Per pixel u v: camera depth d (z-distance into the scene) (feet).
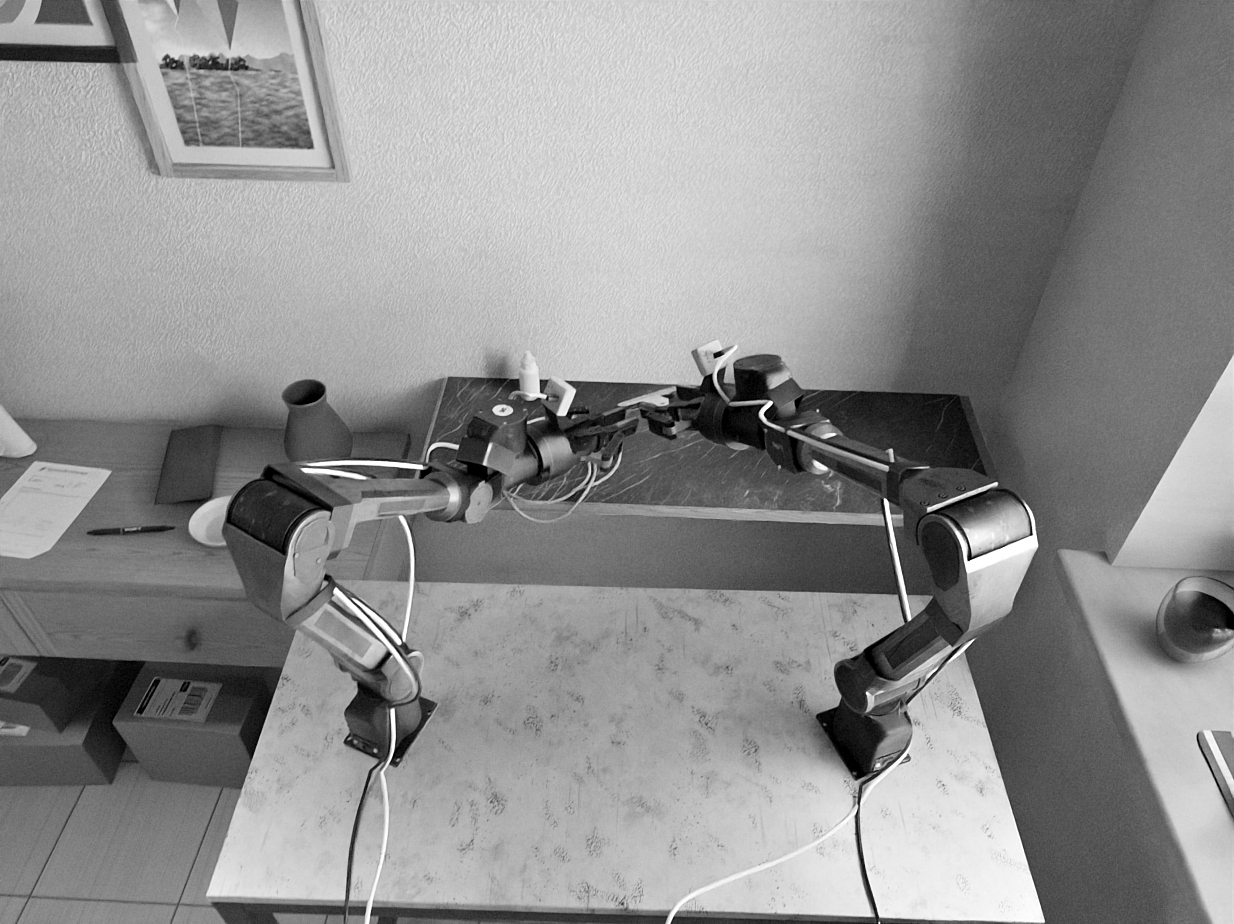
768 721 3.765
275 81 4.112
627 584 6.448
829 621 4.135
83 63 4.130
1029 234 4.473
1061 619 4.352
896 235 4.511
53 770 6.520
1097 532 4.043
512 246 4.657
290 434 4.944
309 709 3.790
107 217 4.659
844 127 4.158
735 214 4.477
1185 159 3.488
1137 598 3.785
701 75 4.032
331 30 3.979
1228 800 3.145
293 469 2.817
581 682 3.893
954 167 4.261
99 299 5.006
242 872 3.306
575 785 3.556
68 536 4.879
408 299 4.907
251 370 5.294
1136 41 3.850
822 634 4.083
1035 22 3.819
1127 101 3.935
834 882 3.295
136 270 4.867
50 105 4.271
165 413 5.555
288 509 2.641
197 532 4.854
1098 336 4.104
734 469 4.705
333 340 5.118
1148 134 3.757
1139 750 3.293
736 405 3.557
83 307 5.048
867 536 5.992
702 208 4.463
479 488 3.453
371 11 3.917
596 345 5.053
